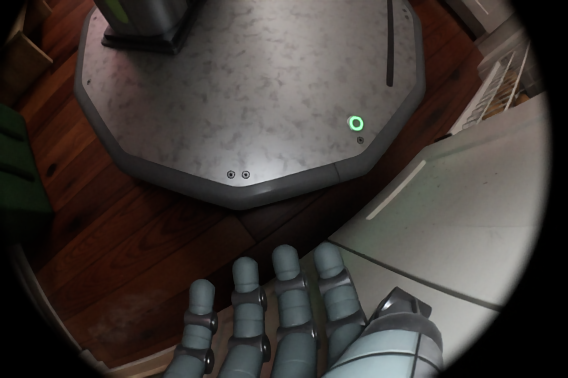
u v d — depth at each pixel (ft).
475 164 0.741
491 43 1.915
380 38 1.046
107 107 0.916
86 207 1.608
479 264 0.335
